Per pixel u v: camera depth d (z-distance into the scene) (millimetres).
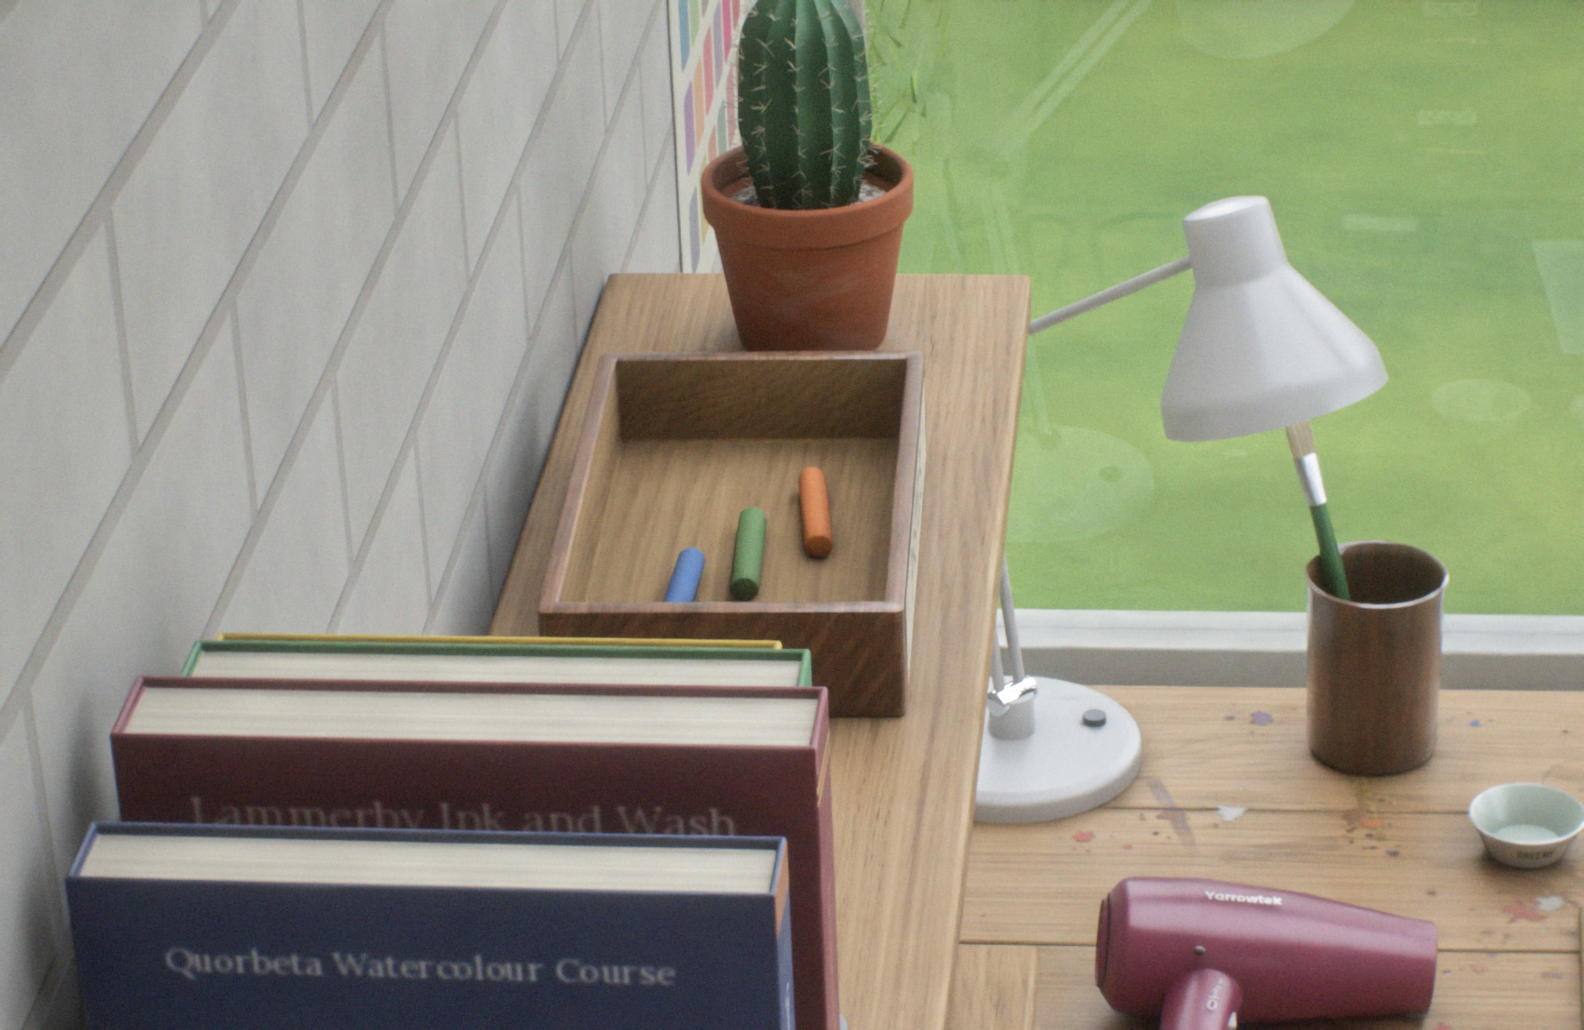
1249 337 2403
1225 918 2427
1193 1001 2399
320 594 1284
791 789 981
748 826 987
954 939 1366
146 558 1074
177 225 1101
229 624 1165
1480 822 2624
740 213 1725
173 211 1097
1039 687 2799
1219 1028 2390
